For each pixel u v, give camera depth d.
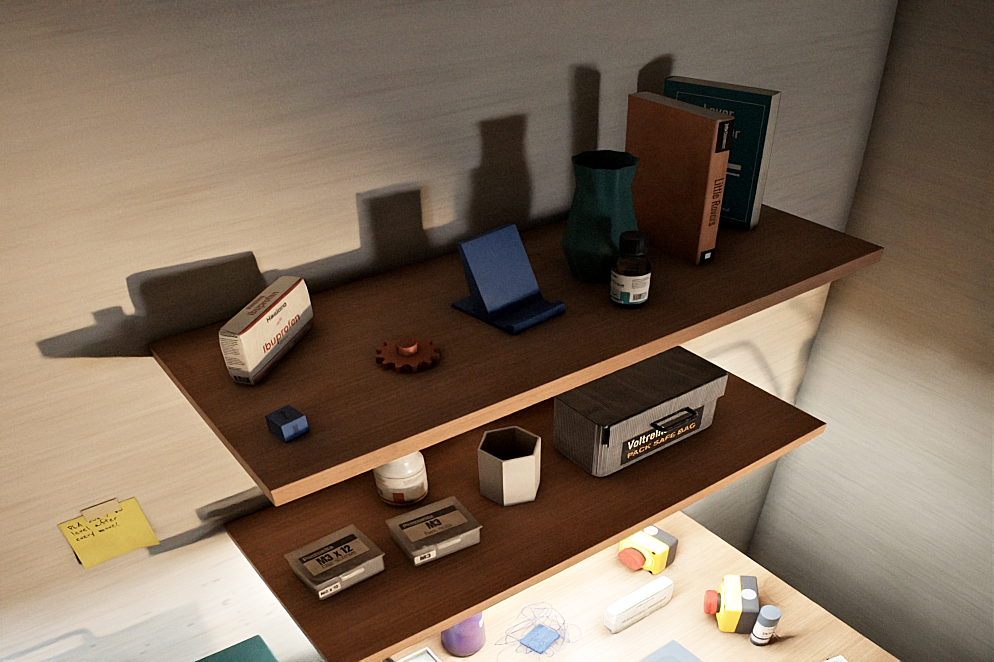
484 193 0.836
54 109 0.571
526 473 0.878
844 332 1.358
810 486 1.582
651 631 1.144
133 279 0.681
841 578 1.618
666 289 0.772
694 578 1.226
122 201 0.639
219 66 0.620
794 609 1.164
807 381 1.473
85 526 0.792
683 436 0.984
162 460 0.802
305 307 0.711
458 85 0.747
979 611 1.357
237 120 0.653
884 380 1.332
